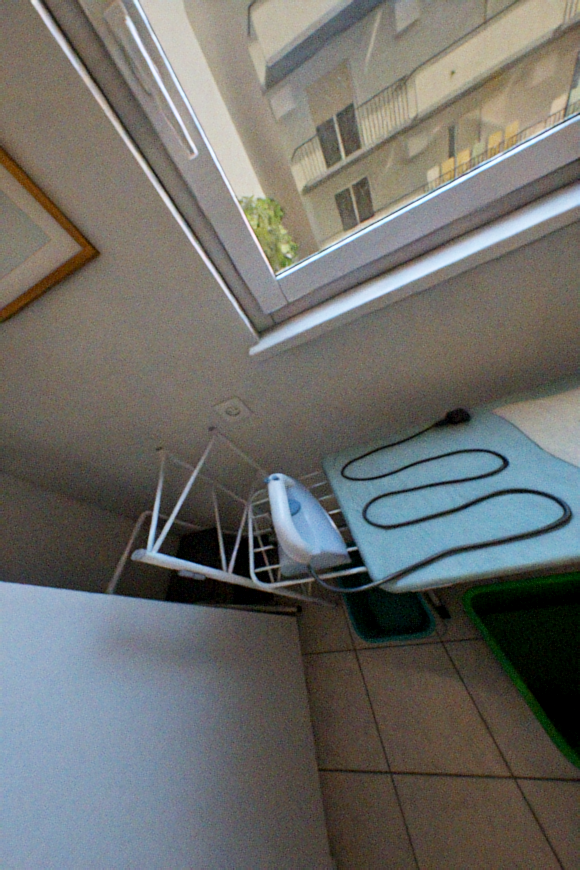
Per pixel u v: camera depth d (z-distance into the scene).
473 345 0.568
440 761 0.653
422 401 0.690
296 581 0.404
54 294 0.433
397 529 0.382
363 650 0.883
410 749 0.687
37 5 0.258
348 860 0.604
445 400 0.694
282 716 0.665
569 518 0.306
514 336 0.558
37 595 0.370
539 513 0.322
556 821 0.540
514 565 0.295
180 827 0.378
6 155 0.307
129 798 0.347
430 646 0.821
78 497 0.943
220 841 0.412
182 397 0.621
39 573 0.750
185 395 0.617
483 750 0.640
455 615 0.852
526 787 0.581
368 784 0.673
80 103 0.289
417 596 0.779
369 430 0.768
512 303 0.501
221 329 0.499
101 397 0.604
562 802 0.552
